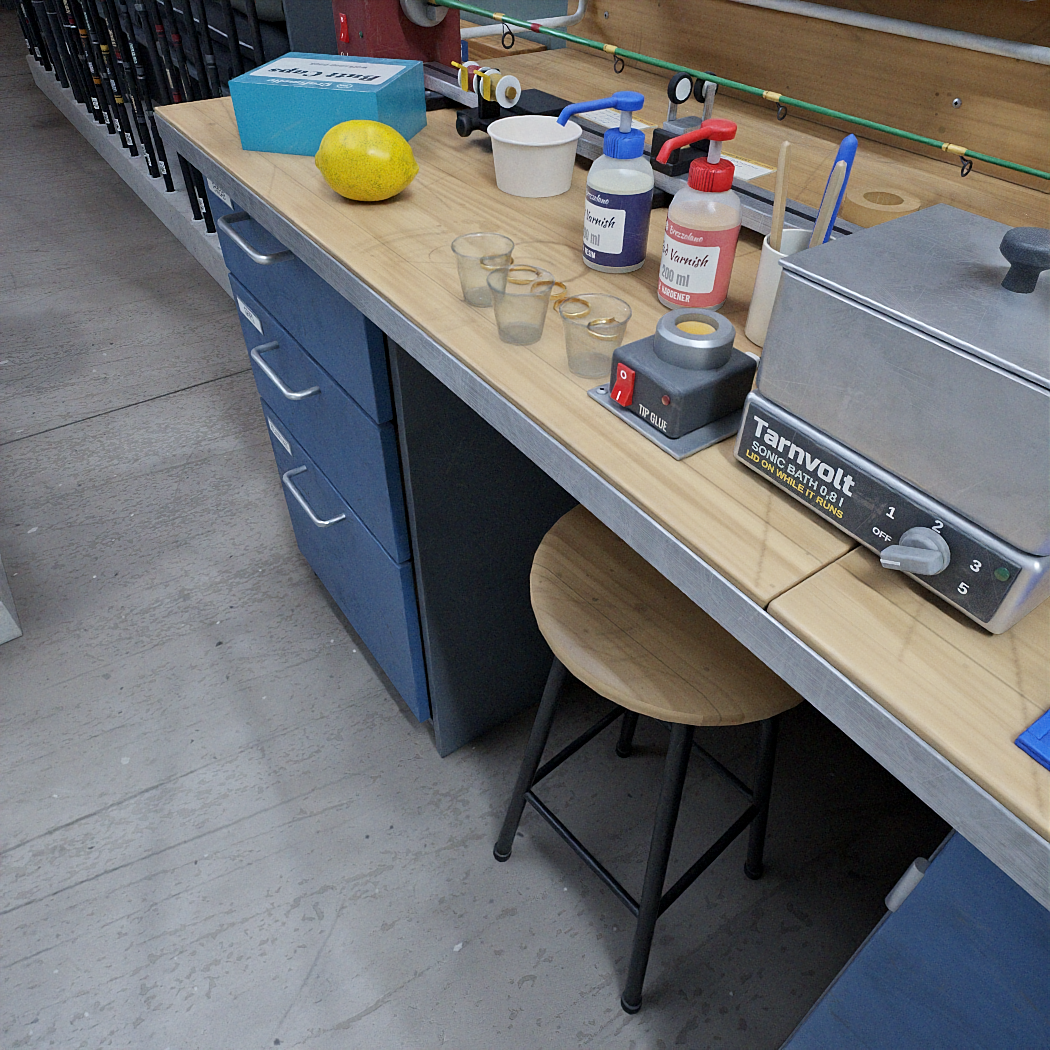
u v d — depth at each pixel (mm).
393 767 1302
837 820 1242
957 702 339
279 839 1208
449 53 1087
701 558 413
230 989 1053
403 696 1279
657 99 1073
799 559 404
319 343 927
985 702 339
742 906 1142
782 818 1244
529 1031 1021
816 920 1129
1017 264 346
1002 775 313
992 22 794
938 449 348
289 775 1289
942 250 391
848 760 1322
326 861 1184
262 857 1187
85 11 2893
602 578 768
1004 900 374
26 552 1670
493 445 960
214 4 2035
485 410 550
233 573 1632
